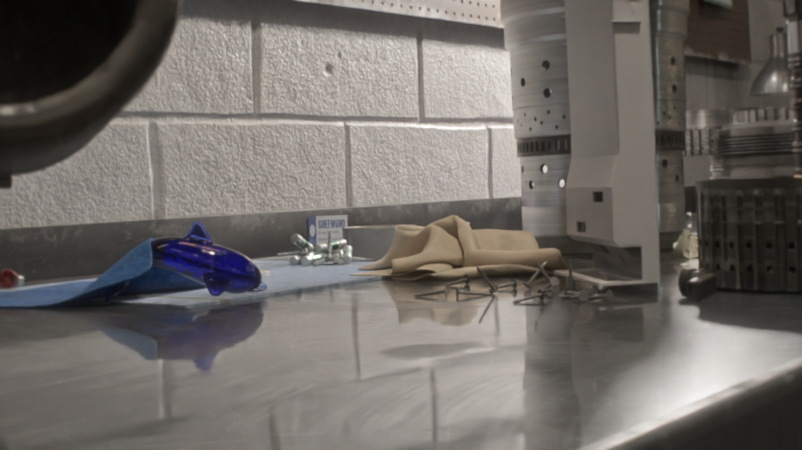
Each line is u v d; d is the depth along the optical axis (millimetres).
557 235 1538
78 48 322
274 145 1790
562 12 1500
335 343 785
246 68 1748
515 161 2290
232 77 1725
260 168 1767
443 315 924
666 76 1517
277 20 1797
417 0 2014
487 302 1008
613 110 1019
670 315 852
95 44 324
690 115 1740
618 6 1008
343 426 510
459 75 2153
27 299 1176
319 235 1846
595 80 1070
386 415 531
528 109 1560
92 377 673
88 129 257
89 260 1512
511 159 2280
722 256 997
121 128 1569
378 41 1980
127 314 1029
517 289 1115
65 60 321
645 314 866
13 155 259
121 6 302
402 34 2028
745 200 967
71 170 1507
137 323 953
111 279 1112
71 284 1333
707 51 2914
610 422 491
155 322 956
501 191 2251
